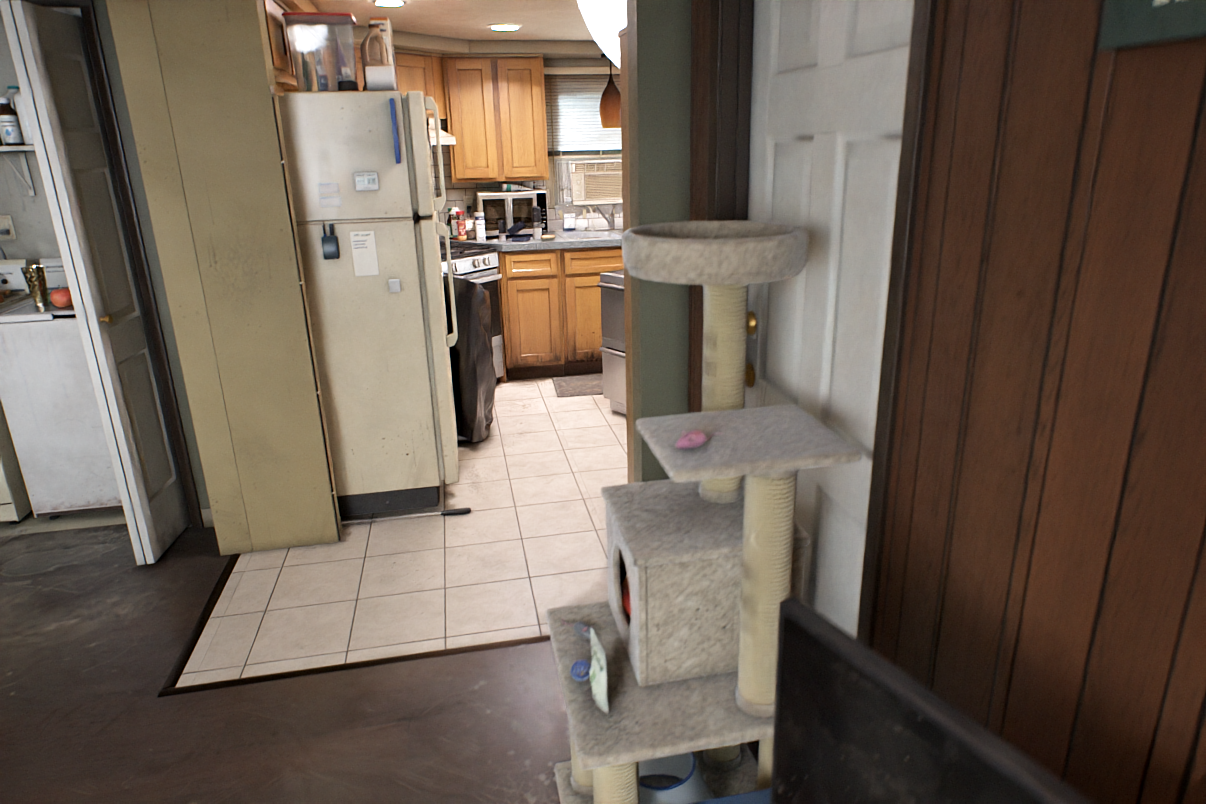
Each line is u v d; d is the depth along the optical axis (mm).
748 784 1906
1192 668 755
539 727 2150
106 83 2769
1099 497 849
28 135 3282
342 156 2926
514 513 3402
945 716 760
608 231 5507
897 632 1289
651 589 1499
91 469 3376
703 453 1310
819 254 1615
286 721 2195
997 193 965
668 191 2170
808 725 948
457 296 3891
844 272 1526
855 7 1421
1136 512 803
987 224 988
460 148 5007
